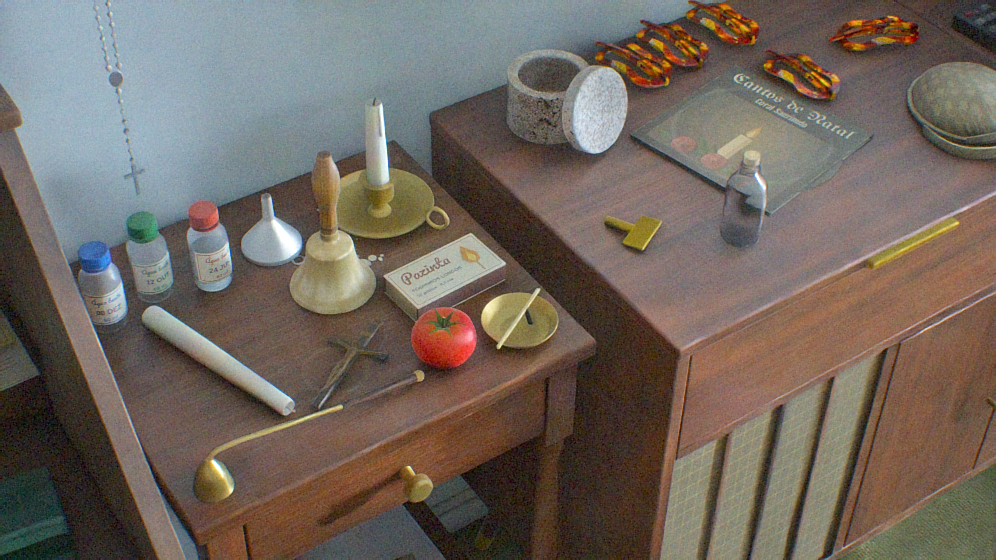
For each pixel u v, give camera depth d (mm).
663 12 1748
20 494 1123
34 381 1230
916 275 1529
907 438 1758
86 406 1103
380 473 1321
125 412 1077
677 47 1682
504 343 1346
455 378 1336
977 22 1704
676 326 1360
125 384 1325
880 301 1517
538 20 1637
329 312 1392
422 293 1386
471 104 1611
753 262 1427
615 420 1506
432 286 1393
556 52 1581
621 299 1393
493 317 1386
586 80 1497
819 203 1494
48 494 1116
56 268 1051
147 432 1283
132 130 1412
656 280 1406
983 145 1568
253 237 1444
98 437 1110
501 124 1585
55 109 1349
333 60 1503
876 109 1614
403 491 1325
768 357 1452
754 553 1705
